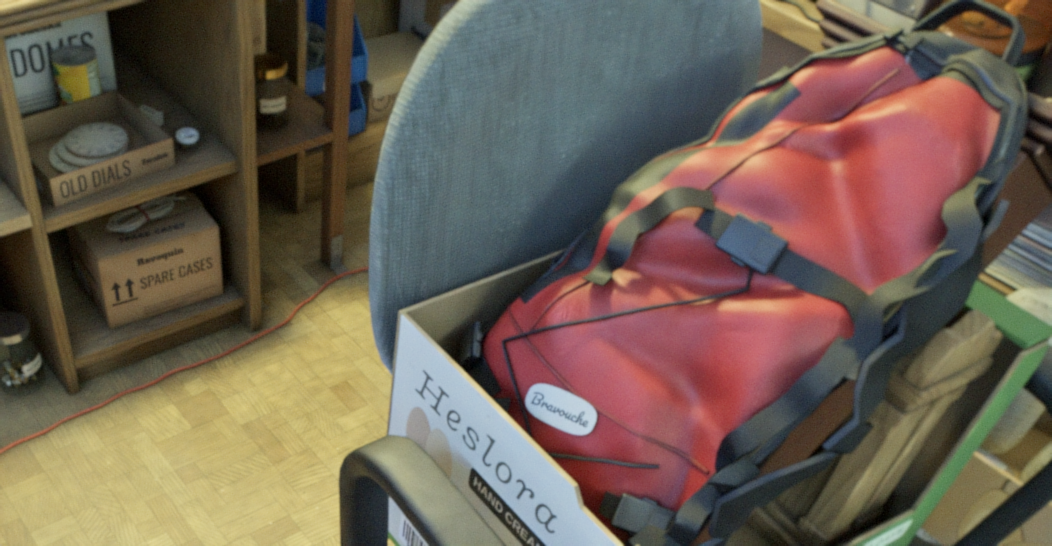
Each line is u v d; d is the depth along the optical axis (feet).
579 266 2.677
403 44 7.569
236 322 6.630
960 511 3.681
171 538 5.499
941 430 3.116
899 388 2.761
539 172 2.857
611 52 2.734
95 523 5.561
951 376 2.752
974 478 3.584
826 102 2.418
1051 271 4.025
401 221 2.693
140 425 6.044
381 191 2.649
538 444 2.702
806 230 2.378
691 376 2.531
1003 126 2.190
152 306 6.227
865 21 2.521
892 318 2.279
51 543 5.470
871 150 2.309
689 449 2.546
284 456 5.895
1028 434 4.145
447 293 2.828
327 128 6.306
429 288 2.869
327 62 6.026
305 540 5.498
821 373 2.304
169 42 5.871
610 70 2.772
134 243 5.926
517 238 2.968
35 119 5.696
